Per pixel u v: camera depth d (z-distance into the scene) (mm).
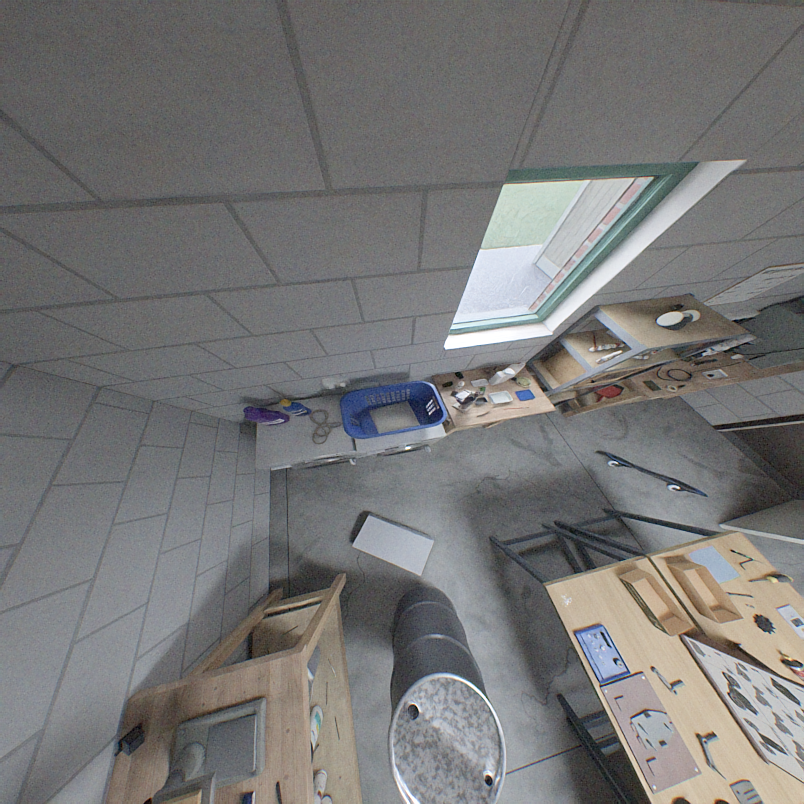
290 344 913
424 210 520
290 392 1377
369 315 834
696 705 836
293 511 1820
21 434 709
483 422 1364
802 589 1601
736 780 751
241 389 1215
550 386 1494
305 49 299
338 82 329
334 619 1313
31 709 595
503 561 1664
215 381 1080
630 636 931
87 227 434
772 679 740
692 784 746
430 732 842
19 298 538
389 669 1370
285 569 1621
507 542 1594
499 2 293
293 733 733
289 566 1631
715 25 344
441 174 460
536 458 2080
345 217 502
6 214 396
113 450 926
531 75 357
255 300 672
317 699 1153
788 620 960
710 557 1079
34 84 287
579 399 2150
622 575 1033
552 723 1270
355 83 333
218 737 710
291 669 808
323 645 1256
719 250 855
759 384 1931
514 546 1714
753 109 454
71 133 327
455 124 394
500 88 364
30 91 291
